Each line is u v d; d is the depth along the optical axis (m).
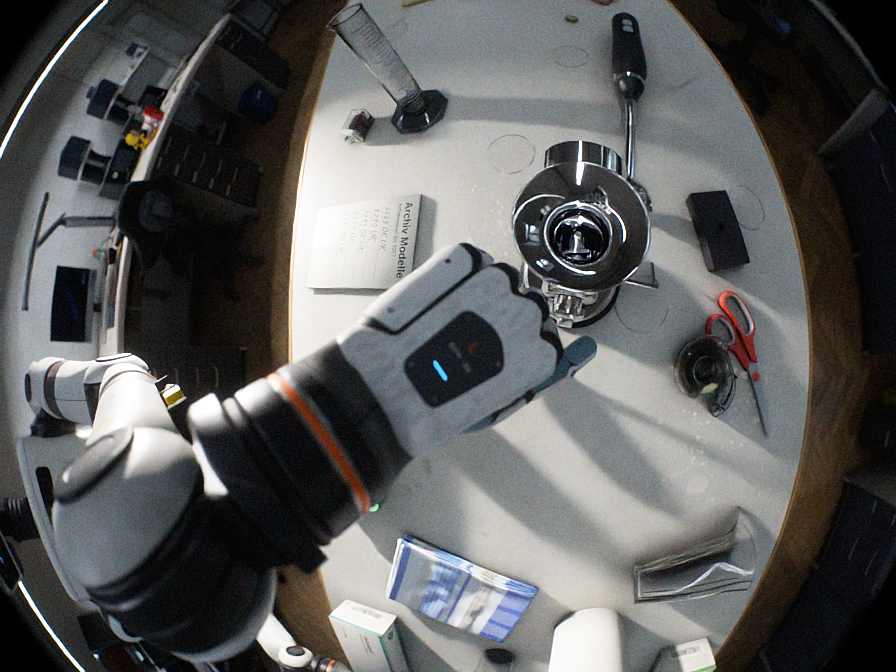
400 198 0.440
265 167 1.919
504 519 0.370
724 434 0.269
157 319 1.819
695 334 0.294
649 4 0.274
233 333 1.922
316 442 0.075
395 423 0.108
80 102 0.648
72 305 0.986
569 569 0.330
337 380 0.096
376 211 0.455
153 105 1.144
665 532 0.286
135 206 0.897
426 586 0.391
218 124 2.151
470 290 0.128
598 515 0.325
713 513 0.260
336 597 0.478
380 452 0.089
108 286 1.058
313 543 0.068
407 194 0.443
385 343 0.114
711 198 0.265
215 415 0.066
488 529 0.377
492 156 0.396
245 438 0.067
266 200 1.864
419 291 0.123
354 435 0.082
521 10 0.378
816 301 0.669
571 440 0.346
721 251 0.263
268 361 1.750
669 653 0.221
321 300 0.494
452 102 0.423
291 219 1.736
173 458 0.056
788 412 0.226
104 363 0.180
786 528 0.623
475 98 0.408
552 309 0.252
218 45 1.184
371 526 0.446
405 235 0.434
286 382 0.086
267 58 1.653
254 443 0.067
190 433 0.100
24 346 0.637
